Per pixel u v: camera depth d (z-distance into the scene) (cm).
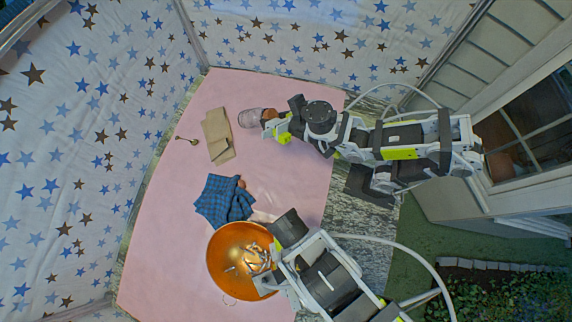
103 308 40.8
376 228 57.9
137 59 45.8
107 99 40.1
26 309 16.8
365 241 56.5
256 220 59.0
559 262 95.7
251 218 59.3
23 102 17.7
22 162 19.6
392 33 46.2
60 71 23.9
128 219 57.8
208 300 49.3
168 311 46.8
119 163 50.6
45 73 20.7
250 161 66.1
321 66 70.0
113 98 42.1
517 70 36.7
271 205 60.8
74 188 34.3
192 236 56.8
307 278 19.2
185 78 73.7
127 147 52.9
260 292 27.8
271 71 80.5
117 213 52.2
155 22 46.0
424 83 56.1
